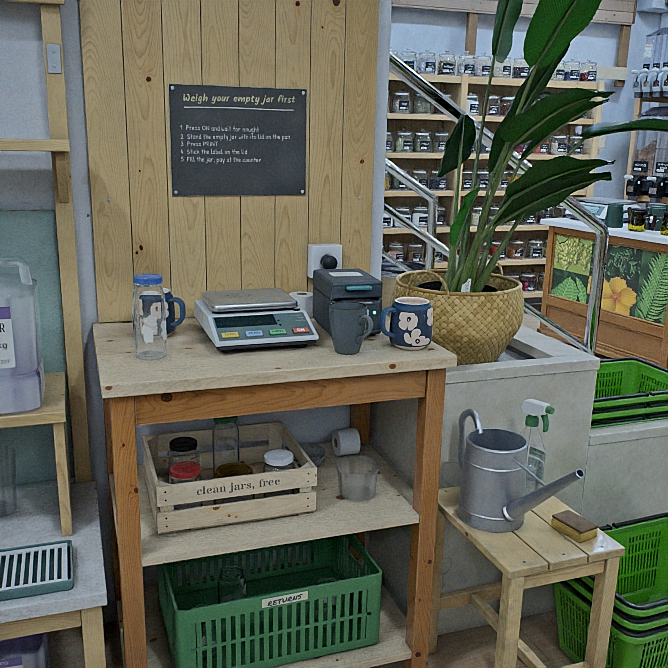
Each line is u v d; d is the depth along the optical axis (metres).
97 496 1.832
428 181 5.610
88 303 1.848
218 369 1.513
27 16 1.652
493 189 1.880
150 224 1.833
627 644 1.748
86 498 1.816
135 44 1.721
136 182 1.798
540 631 2.085
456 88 5.276
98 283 1.828
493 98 5.403
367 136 1.955
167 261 1.869
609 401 2.117
